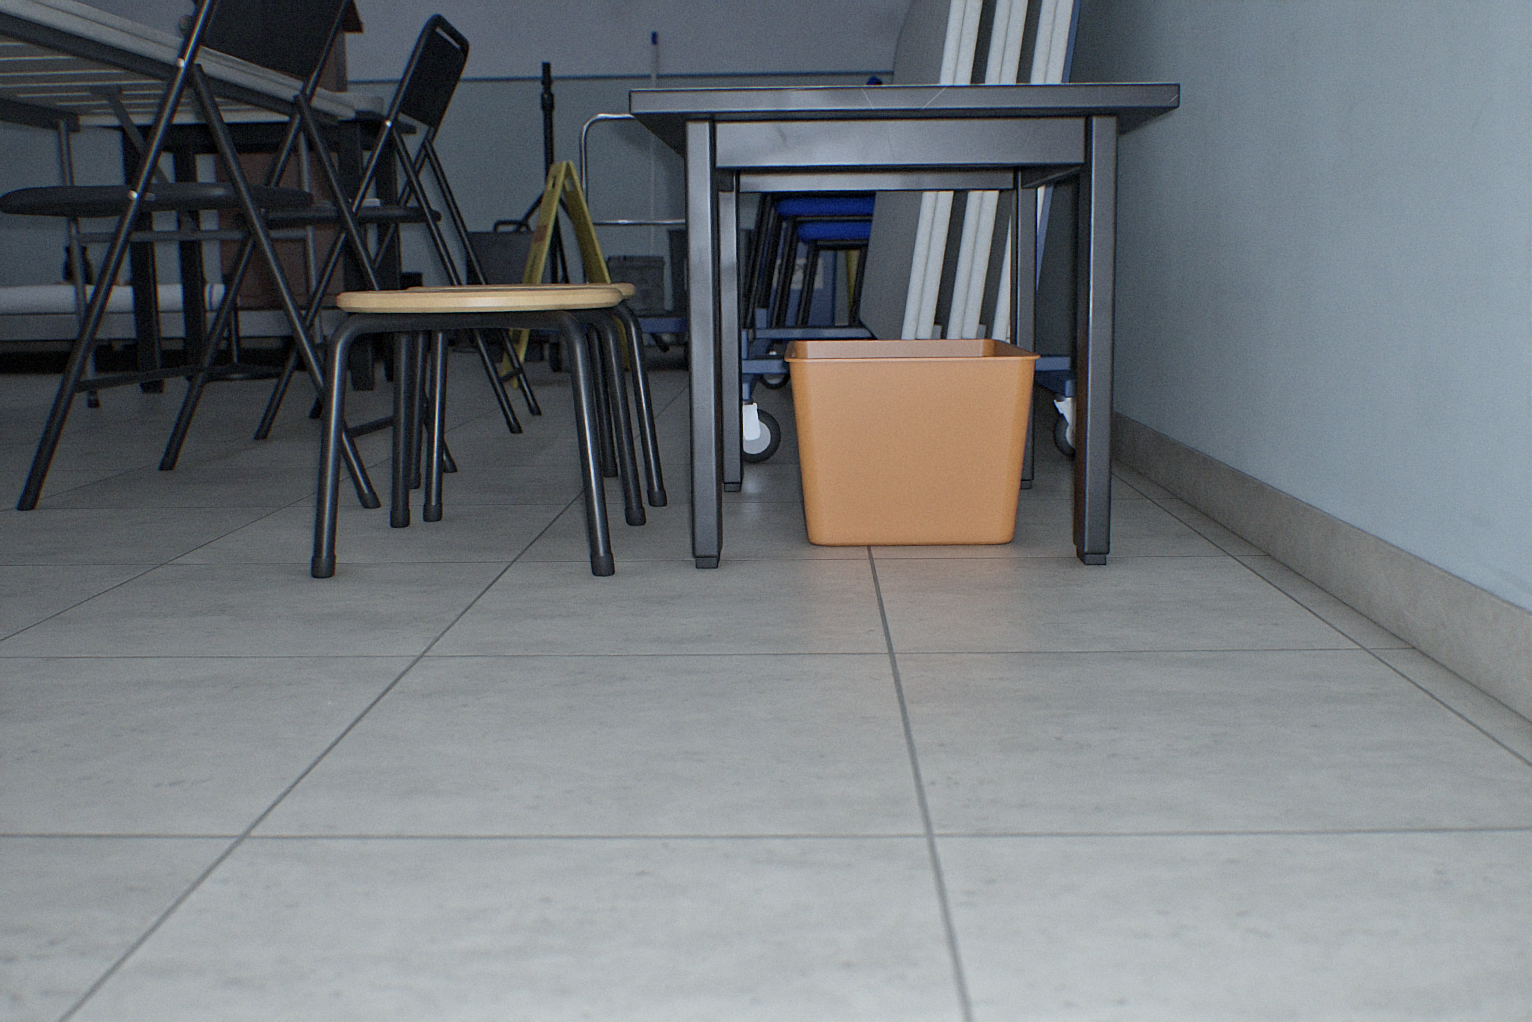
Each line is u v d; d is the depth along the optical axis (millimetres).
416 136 6187
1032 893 762
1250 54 1692
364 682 1167
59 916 743
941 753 982
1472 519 1134
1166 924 723
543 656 1240
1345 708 1066
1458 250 1153
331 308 4896
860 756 979
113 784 937
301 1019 640
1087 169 1524
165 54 2516
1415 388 1240
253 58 2059
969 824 857
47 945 711
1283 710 1064
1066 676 1160
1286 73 1565
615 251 6248
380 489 2192
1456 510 1162
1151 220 2198
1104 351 1541
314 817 879
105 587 1529
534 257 4092
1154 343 2189
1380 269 1314
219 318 2378
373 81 6154
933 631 1308
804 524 1853
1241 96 1731
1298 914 731
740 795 909
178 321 4708
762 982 670
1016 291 2068
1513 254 1061
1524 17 1037
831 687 1139
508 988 667
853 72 6112
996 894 761
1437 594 1180
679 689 1139
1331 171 1434
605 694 1127
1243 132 1725
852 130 1530
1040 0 2164
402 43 6127
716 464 1569
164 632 1335
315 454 2619
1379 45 1306
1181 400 2033
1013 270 2087
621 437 1828
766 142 1533
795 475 2283
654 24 6097
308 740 1024
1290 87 1553
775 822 864
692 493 1574
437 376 1898
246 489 2209
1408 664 1179
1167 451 2081
